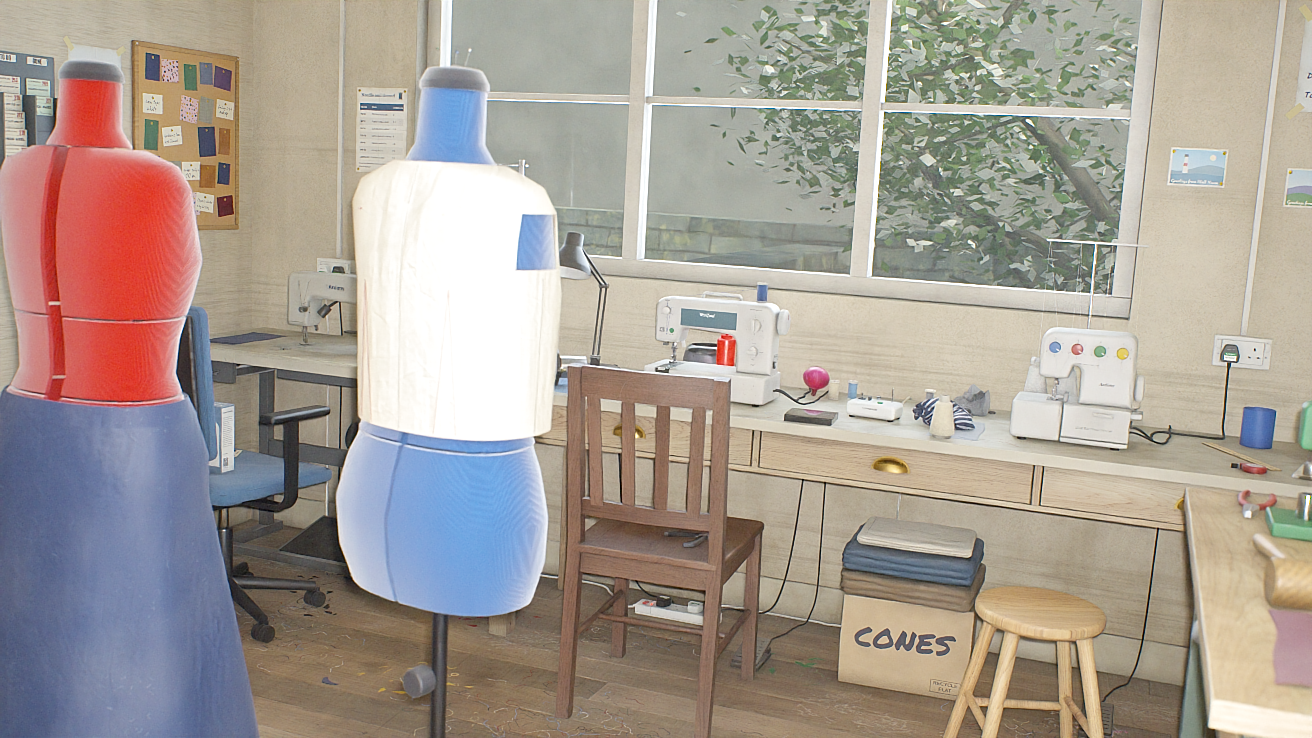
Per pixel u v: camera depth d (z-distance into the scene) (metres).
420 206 1.724
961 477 3.156
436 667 1.903
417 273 1.725
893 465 3.195
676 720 3.189
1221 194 3.404
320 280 4.096
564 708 3.159
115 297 1.953
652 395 2.960
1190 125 3.412
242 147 4.527
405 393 1.761
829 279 3.904
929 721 3.263
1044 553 3.698
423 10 4.289
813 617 3.976
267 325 4.649
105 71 1.972
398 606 3.913
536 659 3.544
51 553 1.968
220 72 4.362
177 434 2.016
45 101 3.678
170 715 1.985
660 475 3.015
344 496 1.846
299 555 4.084
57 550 1.965
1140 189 3.540
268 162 4.558
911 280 3.839
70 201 1.939
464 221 1.693
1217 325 3.448
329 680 3.321
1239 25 3.337
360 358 1.833
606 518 3.379
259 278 4.636
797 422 3.279
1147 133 3.515
